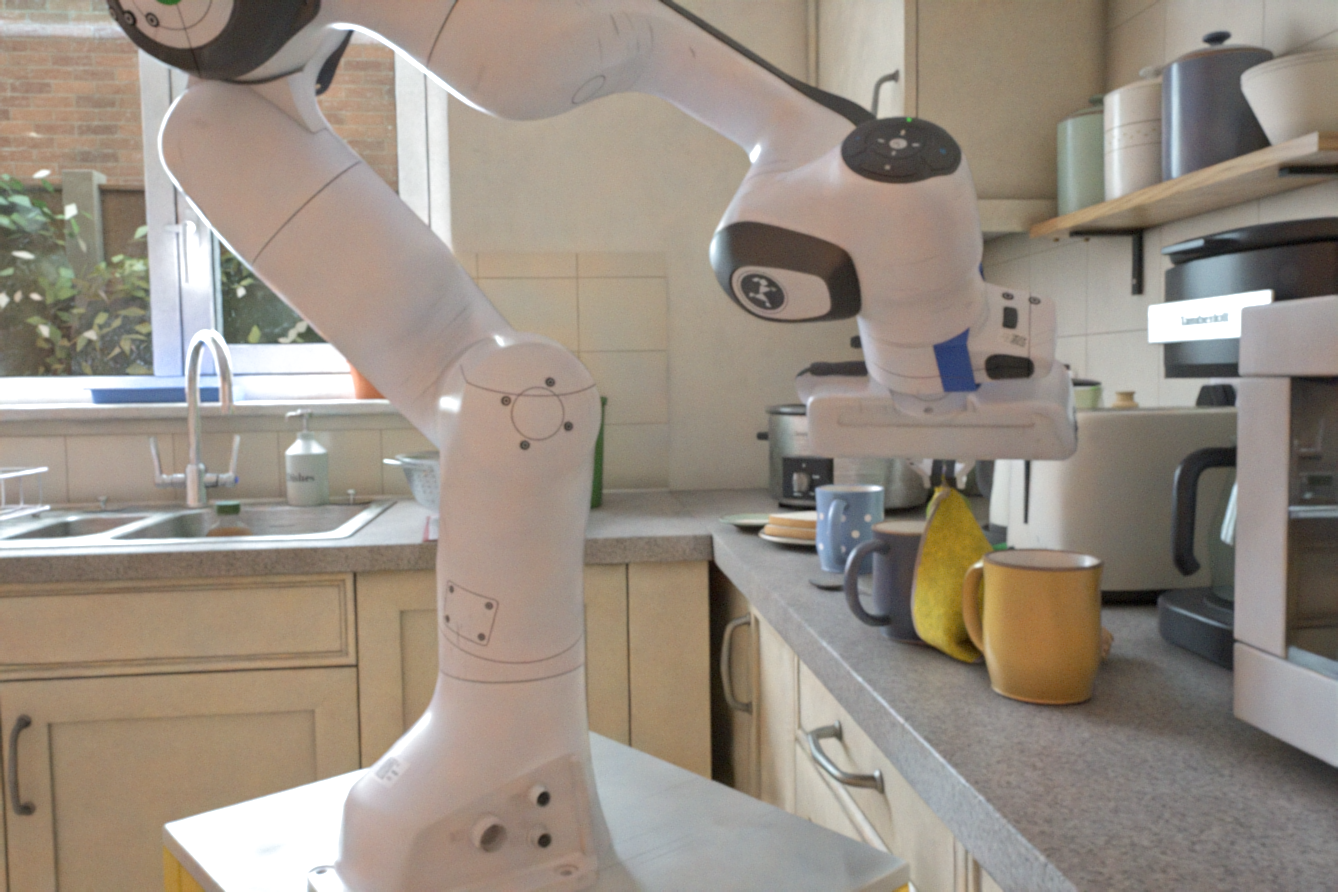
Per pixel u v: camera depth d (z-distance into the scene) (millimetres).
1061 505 1026
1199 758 614
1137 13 1484
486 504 698
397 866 682
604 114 2091
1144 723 677
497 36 629
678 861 760
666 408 2130
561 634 750
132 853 1525
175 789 1525
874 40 1703
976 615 807
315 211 678
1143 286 1481
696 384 2141
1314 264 715
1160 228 1437
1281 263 733
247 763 1533
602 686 1569
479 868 709
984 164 1560
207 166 669
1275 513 601
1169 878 470
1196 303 811
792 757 1203
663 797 876
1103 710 704
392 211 708
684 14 717
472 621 735
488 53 635
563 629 752
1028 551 780
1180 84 1192
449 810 696
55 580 1446
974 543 838
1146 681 768
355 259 687
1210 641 794
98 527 1862
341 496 2077
